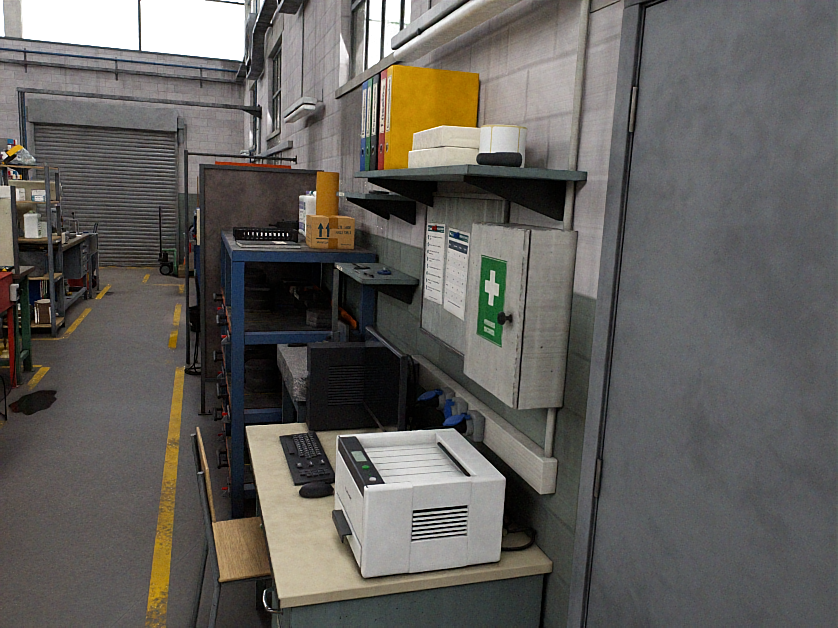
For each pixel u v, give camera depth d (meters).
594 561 1.624
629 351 1.486
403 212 2.914
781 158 1.096
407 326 3.063
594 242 1.611
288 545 1.823
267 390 3.822
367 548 1.657
